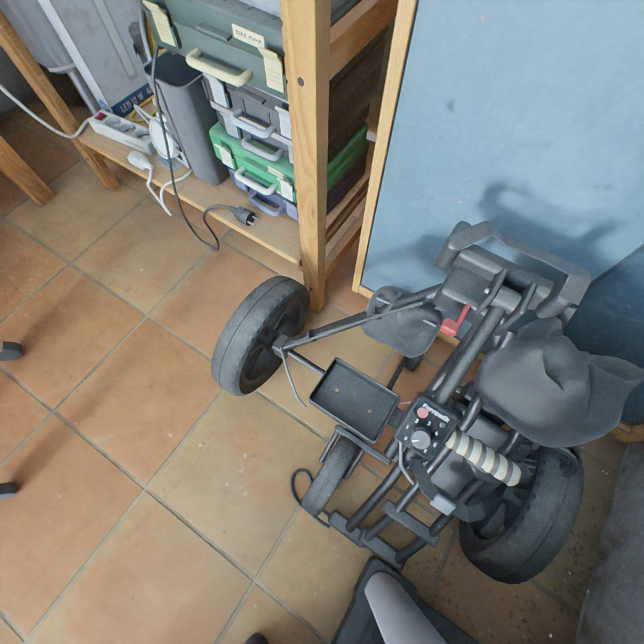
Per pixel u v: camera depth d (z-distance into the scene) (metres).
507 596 0.743
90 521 0.794
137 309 1.021
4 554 0.767
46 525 0.790
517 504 0.665
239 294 1.043
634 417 0.815
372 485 0.829
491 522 0.694
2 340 0.900
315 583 0.749
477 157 0.523
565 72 0.392
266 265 1.088
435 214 0.652
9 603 0.732
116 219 1.157
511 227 0.583
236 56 0.544
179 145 0.897
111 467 0.841
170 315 1.012
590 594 0.741
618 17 0.339
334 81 0.567
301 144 0.525
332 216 0.896
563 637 0.716
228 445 0.864
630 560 0.701
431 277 0.803
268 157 0.714
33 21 0.958
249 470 0.841
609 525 0.794
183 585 0.746
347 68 0.582
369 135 1.077
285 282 0.757
